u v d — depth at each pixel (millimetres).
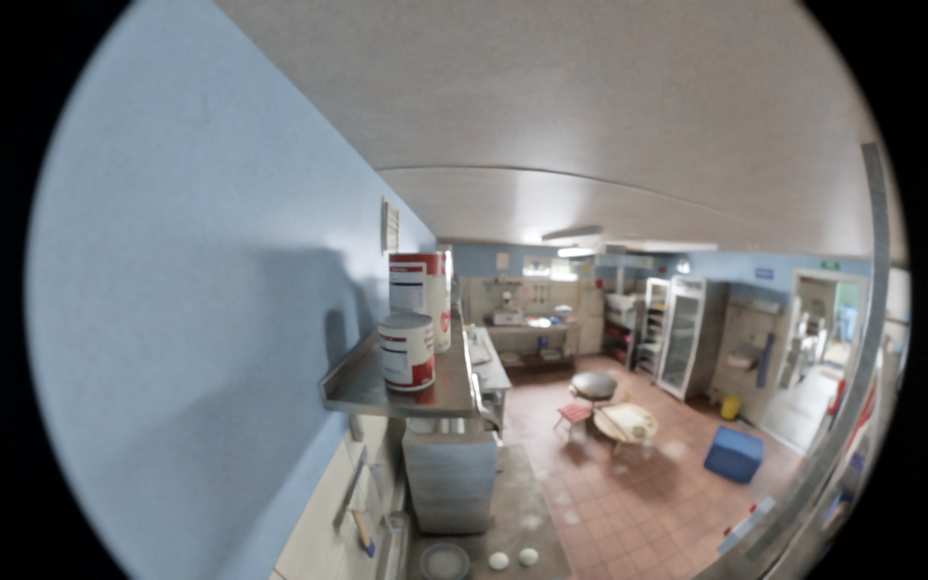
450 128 416
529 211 1268
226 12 65
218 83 106
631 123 320
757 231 819
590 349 4784
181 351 115
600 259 2292
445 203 1112
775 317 1534
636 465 1749
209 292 152
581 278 4566
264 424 207
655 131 322
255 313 220
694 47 115
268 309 244
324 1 106
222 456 132
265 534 140
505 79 264
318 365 360
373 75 242
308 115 276
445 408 363
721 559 156
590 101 287
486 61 228
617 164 516
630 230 1657
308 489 256
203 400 130
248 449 170
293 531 187
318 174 343
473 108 345
